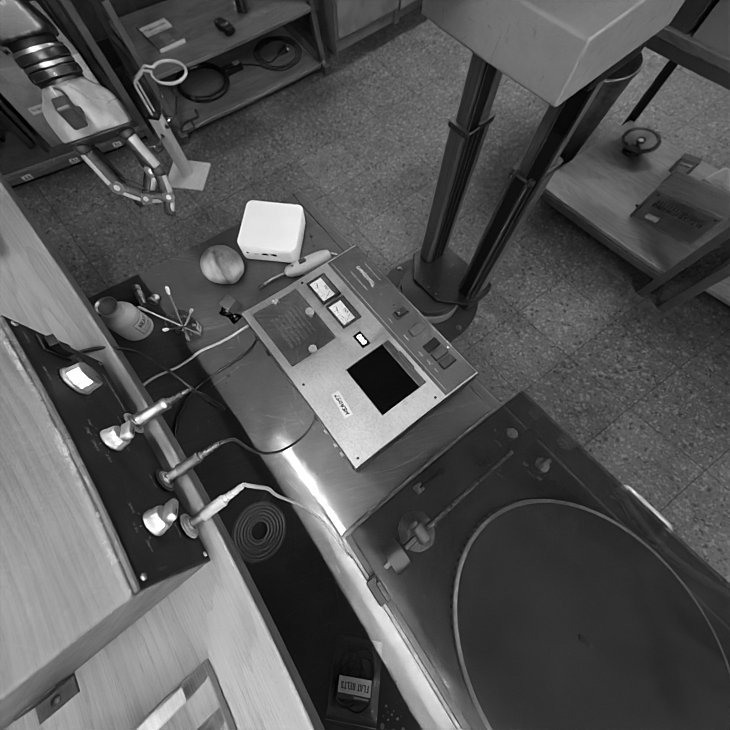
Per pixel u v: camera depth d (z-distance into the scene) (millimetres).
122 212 1940
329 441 655
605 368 1599
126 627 308
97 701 302
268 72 2283
